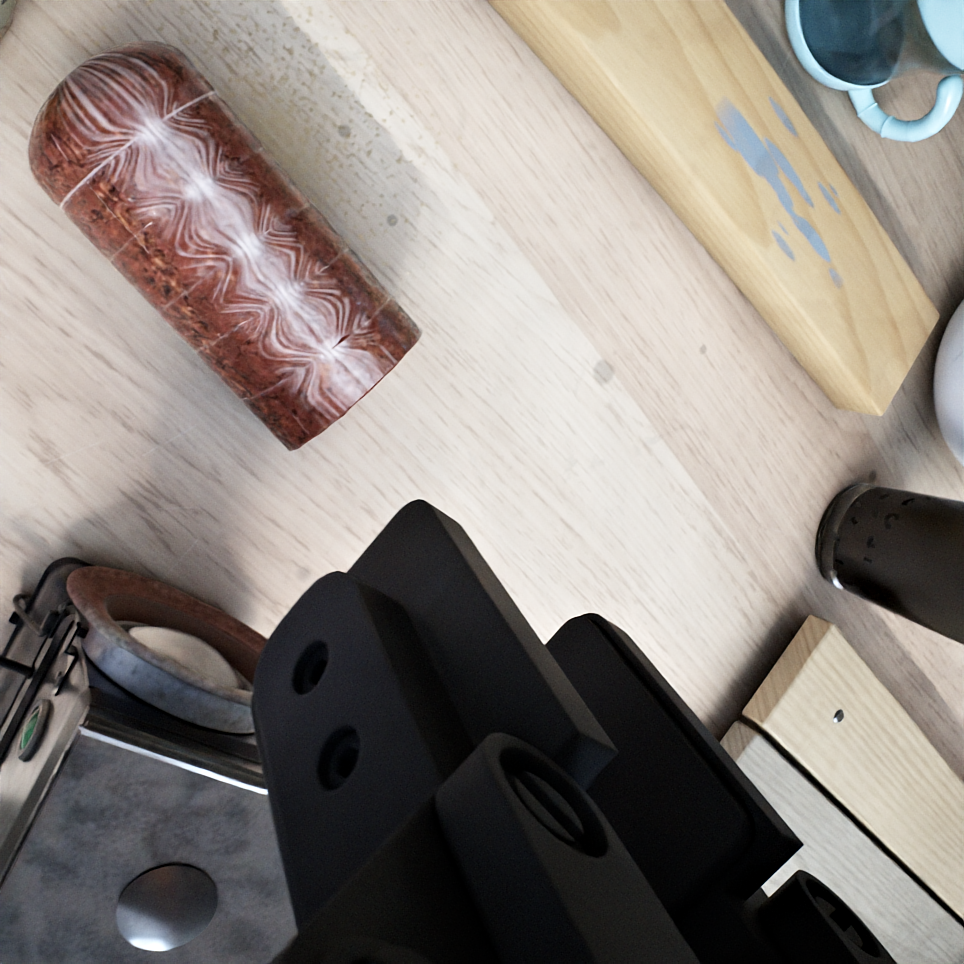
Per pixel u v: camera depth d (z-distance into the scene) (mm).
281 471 344
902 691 555
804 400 462
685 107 356
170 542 329
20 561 307
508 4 336
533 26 339
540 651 74
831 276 411
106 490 316
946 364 472
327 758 72
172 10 294
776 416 455
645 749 91
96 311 303
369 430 357
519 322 377
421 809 54
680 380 422
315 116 323
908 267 435
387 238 345
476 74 348
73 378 304
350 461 355
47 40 279
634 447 417
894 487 510
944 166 481
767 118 377
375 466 361
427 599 84
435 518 90
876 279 425
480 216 360
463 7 340
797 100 423
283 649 85
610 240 390
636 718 94
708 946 76
